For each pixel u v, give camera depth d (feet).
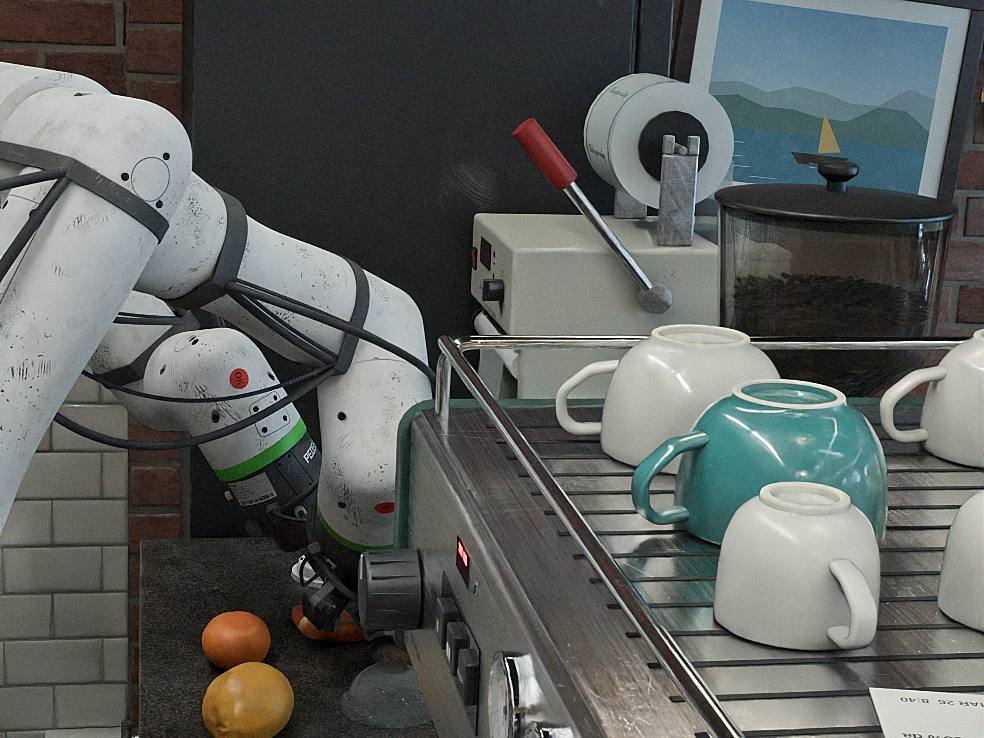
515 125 7.249
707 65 9.356
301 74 7.050
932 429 3.156
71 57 8.851
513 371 6.546
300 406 7.357
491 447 3.087
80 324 4.038
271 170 7.115
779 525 2.252
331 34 7.035
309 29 7.016
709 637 2.280
